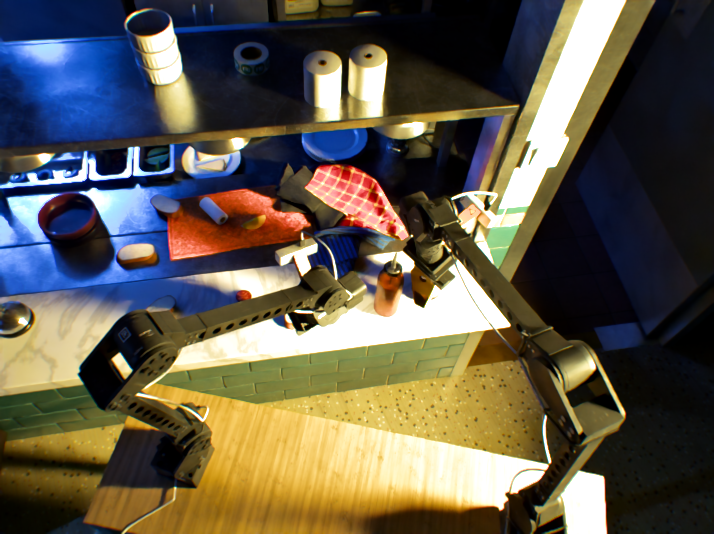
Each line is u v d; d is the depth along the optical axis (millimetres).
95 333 1386
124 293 1448
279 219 1588
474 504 1294
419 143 1834
